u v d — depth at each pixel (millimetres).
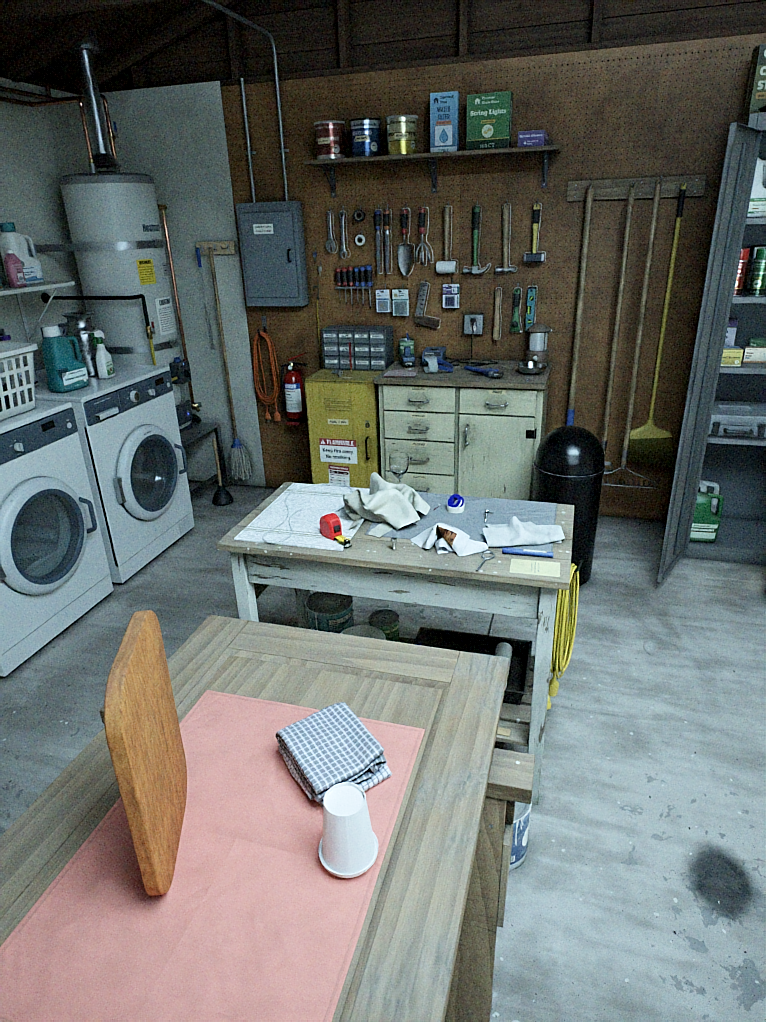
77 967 902
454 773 1181
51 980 887
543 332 3384
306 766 1138
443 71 3198
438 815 1099
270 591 3205
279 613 3023
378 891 990
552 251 3382
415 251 3502
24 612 2687
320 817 1112
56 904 987
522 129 3202
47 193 3588
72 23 3115
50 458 2749
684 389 3469
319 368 4005
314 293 3826
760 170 2728
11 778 2166
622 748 2198
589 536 3048
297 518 2045
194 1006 852
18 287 3176
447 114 3167
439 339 3728
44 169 3554
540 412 3232
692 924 1652
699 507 3333
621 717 2332
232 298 3981
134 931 945
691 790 2031
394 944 907
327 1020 832
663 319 3301
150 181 3539
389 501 1973
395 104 3313
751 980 1529
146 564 3503
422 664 1471
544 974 1556
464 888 979
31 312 3553
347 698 1390
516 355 3643
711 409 3041
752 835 1879
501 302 3553
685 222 3167
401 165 3419
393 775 1193
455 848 1041
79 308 3889
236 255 3865
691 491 3175
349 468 3715
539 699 1840
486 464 3400
